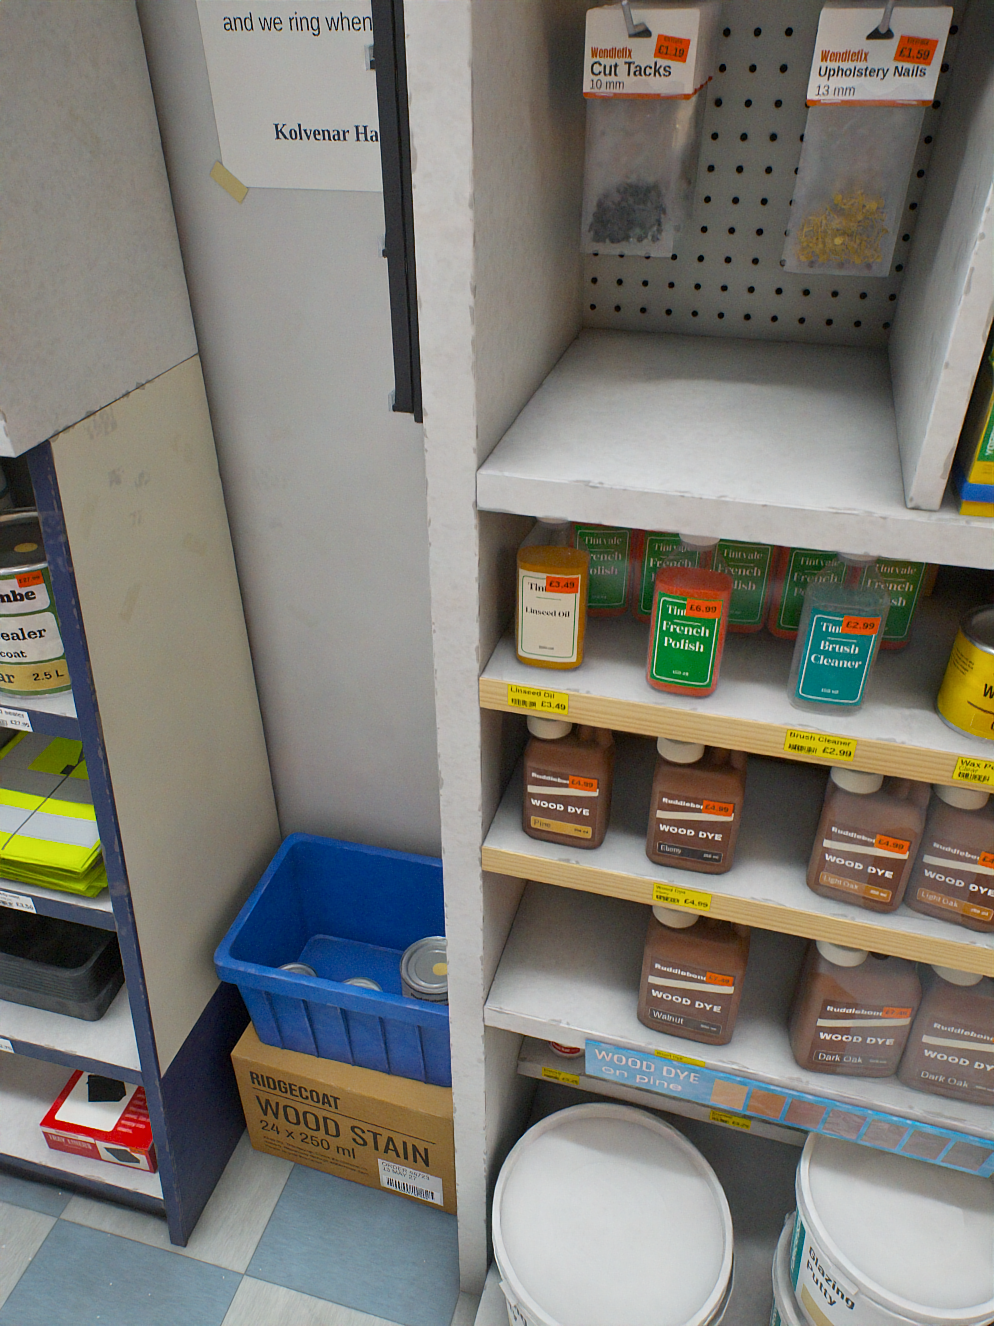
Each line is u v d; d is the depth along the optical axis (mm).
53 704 1111
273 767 1521
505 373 756
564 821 906
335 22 945
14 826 1219
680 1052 1012
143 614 1118
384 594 1287
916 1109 963
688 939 951
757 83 864
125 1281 1436
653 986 992
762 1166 1494
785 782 1000
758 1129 1282
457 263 644
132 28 965
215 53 989
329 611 1327
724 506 681
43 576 1050
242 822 1434
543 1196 1237
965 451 662
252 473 1242
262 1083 1471
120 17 948
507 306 733
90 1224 1501
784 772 1012
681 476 709
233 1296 1418
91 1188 1521
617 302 992
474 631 798
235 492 1264
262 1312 1401
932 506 656
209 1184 1520
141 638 1121
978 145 620
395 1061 1398
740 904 877
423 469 1173
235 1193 1534
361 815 1526
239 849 1438
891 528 659
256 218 1066
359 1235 1482
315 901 1590
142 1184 1445
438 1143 1411
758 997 1065
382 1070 1423
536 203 769
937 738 752
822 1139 1143
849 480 701
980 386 647
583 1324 1123
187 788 1269
